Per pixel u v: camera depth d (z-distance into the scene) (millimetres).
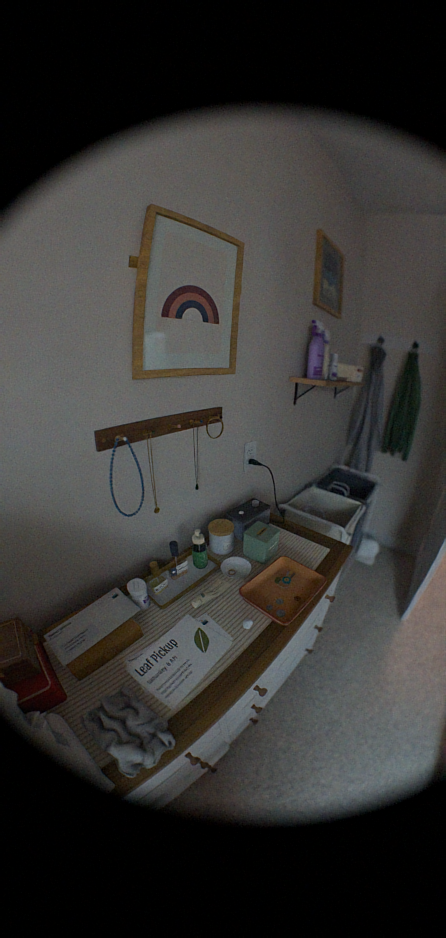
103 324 429
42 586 433
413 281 1356
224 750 513
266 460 1113
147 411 593
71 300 353
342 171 869
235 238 582
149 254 422
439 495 1684
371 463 1922
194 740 284
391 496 1934
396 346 1585
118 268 399
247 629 551
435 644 1100
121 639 434
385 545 2044
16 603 372
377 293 1540
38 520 416
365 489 1686
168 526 751
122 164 258
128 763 196
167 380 613
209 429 789
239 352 793
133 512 633
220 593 643
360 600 1496
